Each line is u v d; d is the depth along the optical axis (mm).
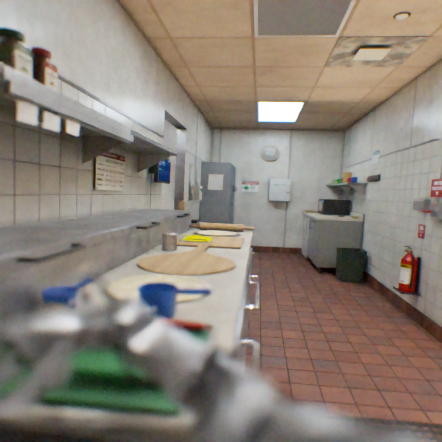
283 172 6354
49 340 396
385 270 3881
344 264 4424
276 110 4895
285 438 216
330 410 1771
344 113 4952
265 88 3899
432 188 2835
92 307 421
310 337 2671
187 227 2633
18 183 1374
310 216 5411
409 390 1980
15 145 1345
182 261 1418
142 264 1341
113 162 2207
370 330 2854
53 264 919
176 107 3751
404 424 1678
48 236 1038
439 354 2456
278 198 6247
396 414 1756
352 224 4791
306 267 5253
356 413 1754
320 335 2716
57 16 1562
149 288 860
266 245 6482
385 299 3739
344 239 4816
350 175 5199
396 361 2328
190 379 322
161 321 404
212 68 3325
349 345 2553
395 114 3857
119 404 469
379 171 4270
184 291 813
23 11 1345
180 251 1715
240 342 904
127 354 377
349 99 4224
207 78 3624
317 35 2557
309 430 211
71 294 834
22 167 1392
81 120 1199
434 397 1919
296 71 3328
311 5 2157
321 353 2407
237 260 1537
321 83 3658
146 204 2946
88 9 1824
